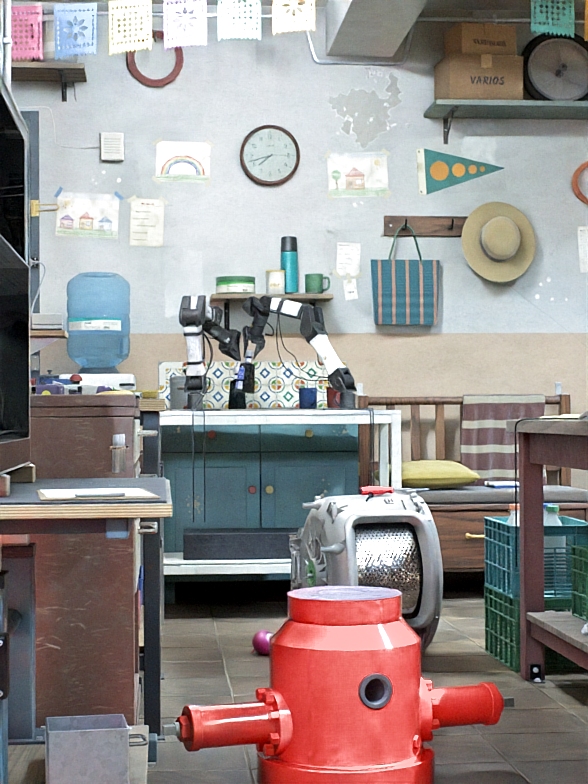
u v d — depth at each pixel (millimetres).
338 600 3064
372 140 6681
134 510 2020
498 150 6733
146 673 3597
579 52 6773
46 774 2249
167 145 6597
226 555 5724
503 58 6456
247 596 6384
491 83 6444
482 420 6576
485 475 6567
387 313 6610
